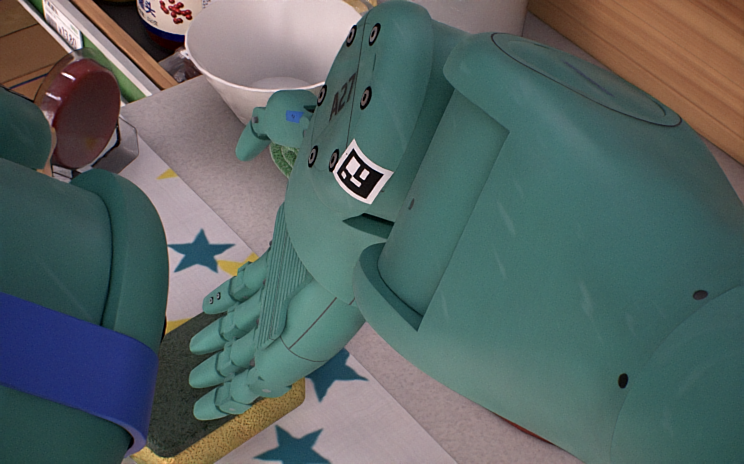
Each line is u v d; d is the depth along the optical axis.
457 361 0.464
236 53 1.030
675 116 0.494
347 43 0.569
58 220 0.342
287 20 1.037
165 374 0.804
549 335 0.434
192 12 1.323
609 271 0.422
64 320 0.325
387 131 0.522
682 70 1.001
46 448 0.316
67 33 1.368
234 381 0.727
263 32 1.037
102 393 0.325
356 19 1.010
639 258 0.420
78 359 0.324
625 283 0.418
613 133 0.449
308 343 0.656
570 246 0.432
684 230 0.423
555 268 0.435
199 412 0.752
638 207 0.430
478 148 0.475
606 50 1.057
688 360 0.390
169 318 0.881
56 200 0.347
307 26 1.035
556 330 0.432
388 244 0.508
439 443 0.816
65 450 0.318
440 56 0.534
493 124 0.472
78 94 0.913
